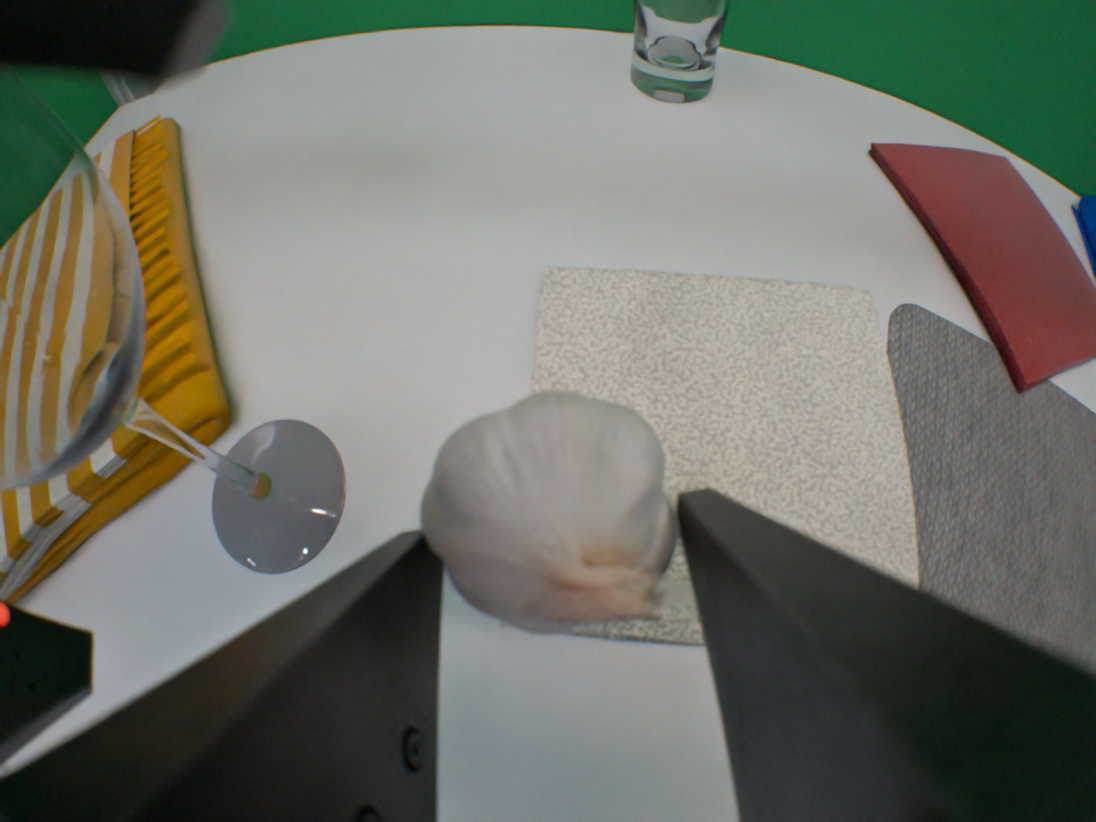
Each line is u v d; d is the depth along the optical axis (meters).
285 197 0.279
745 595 0.057
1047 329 0.204
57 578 0.184
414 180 0.276
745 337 0.200
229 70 0.380
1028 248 0.231
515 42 0.343
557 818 0.149
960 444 0.194
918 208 0.251
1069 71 0.184
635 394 0.193
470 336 0.230
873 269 0.240
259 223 0.272
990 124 0.290
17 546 0.154
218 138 0.321
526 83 0.314
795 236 0.249
